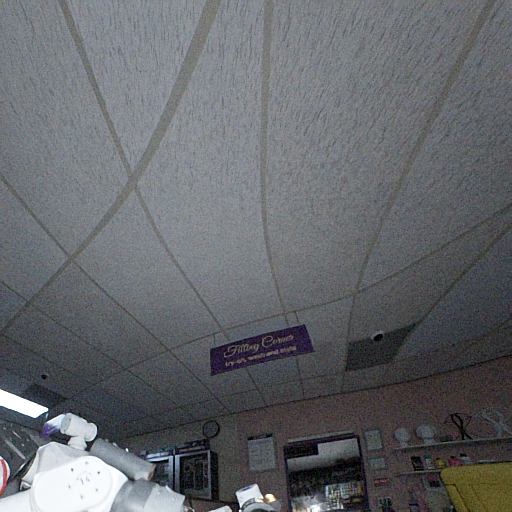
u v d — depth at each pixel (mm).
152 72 849
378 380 2628
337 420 3014
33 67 874
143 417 3942
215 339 2167
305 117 915
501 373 2296
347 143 971
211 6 799
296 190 1034
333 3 820
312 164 988
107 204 1058
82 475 269
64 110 908
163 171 973
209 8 800
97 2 805
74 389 2909
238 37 824
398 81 917
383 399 2717
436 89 950
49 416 3663
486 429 2221
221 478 3692
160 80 855
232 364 1899
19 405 3159
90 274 1367
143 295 1599
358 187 1062
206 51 831
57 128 934
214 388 3098
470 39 910
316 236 1182
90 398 3197
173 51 830
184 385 3012
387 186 1081
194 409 3711
